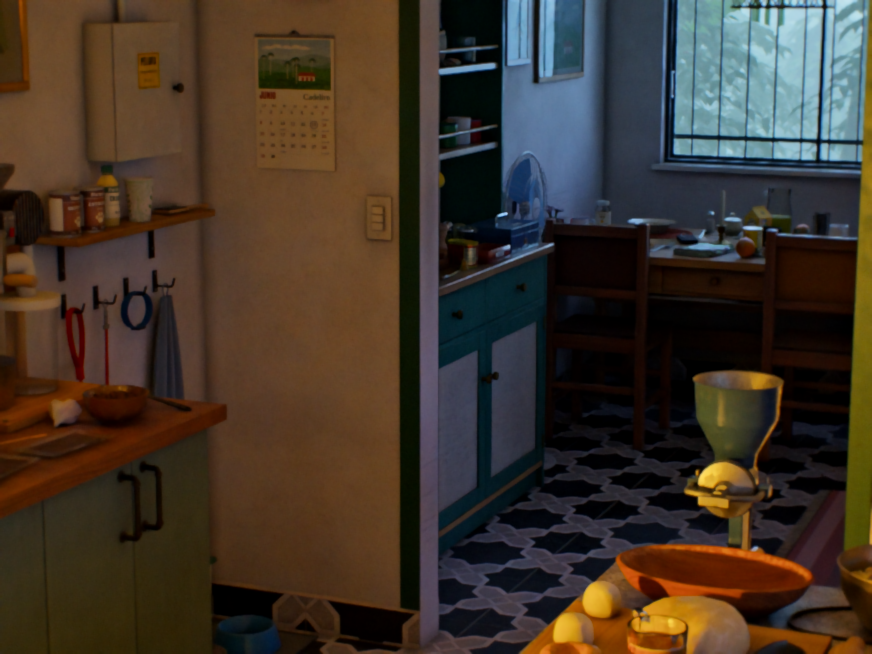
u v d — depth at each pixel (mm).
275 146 4916
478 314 5893
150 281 4833
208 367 5131
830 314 7650
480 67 6232
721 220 7391
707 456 7034
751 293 7016
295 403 5036
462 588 5508
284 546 5132
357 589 5060
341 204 4871
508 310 6144
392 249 4833
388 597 5024
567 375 8055
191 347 5055
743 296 7037
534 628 5169
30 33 4267
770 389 2707
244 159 4967
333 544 5066
